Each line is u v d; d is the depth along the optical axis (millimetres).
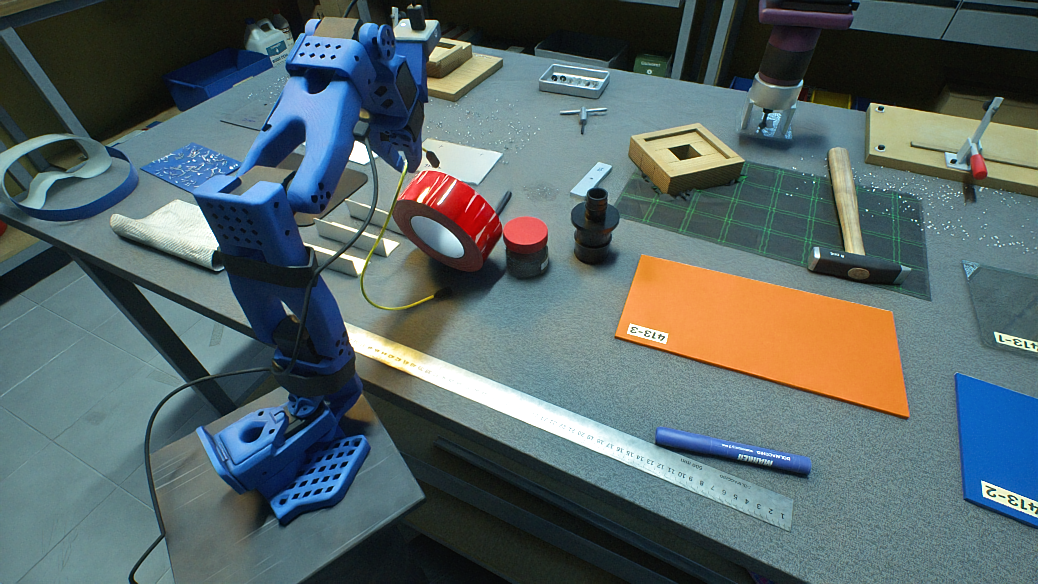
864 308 592
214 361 1631
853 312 588
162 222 740
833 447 477
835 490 449
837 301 600
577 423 499
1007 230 692
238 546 390
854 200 712
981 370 534
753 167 814
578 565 1006
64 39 2137
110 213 765
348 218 743
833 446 478
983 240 679
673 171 745
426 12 3060
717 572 992
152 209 770
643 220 724
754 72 2551
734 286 622
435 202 552
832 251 631
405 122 424
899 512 434
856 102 2098
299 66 347
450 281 645
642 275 639
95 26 2219
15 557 1226
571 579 989
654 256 671
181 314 1779
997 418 489
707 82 2071
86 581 1185
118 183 822
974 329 573
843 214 695
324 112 335
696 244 686
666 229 708
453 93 991
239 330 624
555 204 757
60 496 1329
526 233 614
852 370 531
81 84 2238
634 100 992
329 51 347
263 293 341
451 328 590
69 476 1368
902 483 452
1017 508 429
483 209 573
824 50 2356
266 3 2902
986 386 514
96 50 2249
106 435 1452
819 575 402
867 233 693
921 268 643
